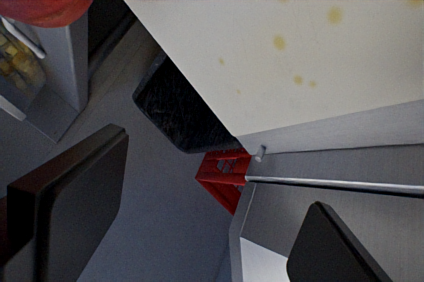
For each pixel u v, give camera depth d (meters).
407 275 0.099
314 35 0.092
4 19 0.266
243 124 0.174
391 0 0.070
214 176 0.681
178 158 0.855
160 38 0.153
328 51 0.093
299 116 0.132
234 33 0.114
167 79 0.805
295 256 0.082
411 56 0.078
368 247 0.115
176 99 0.824
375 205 0.123
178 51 0.152
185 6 0.119
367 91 0.097
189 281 0.840
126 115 0.742
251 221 0.192
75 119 0.636
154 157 0.793
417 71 0.081
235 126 0.183
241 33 0.112
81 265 0.057
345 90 0.102
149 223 0.761
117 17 0.750
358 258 0.057
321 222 0.072
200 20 0.121
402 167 0.119
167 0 0.124
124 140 0.069
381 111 0.115
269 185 0.198
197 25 0.125
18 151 0.563
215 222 0.943
